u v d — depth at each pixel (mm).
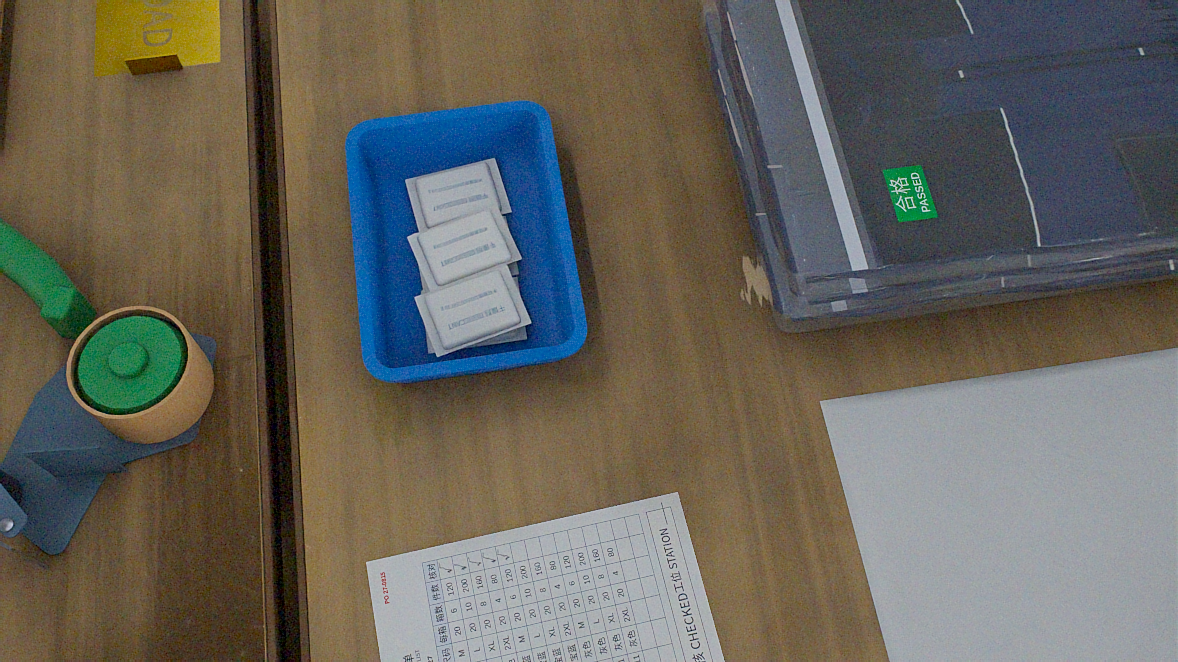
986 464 742
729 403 760
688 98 870
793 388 765
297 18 901
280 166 840
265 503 728
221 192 830
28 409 753
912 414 757
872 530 723
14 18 899
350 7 906
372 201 812
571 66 882
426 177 823
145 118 858
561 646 689
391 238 810
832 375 770
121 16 899
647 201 829
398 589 704
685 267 805
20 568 708
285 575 1257
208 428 750
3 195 827
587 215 823
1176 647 692
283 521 1283
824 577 709
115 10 902
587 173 839
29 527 718
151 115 859
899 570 711
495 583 706
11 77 874
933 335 783
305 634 692
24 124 855
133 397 705
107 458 707
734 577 709
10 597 701
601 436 749
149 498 729
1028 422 755
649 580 707
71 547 714
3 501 670
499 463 741
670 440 748
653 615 698
